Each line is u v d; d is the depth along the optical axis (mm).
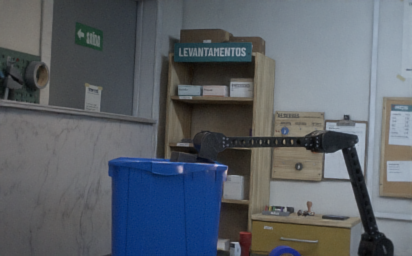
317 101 3887
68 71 3226
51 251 2529
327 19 3882
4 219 2261
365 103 3796
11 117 2276
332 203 3840
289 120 3913
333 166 3829
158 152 3922
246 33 4041
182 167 1881
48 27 2845
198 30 3864
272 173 3962
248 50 3664
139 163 1884
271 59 3889
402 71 3732
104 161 2879
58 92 3154
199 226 1906
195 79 4127
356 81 3816
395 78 3746
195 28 4150
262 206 3826
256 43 3774
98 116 2778
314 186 3877
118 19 3658
